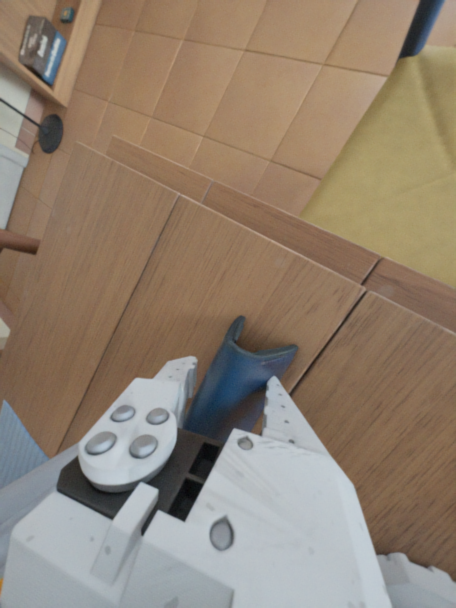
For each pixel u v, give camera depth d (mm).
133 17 1186
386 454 127
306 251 175
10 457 288
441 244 357
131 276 203
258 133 920
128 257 205
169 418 56
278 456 51
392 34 737
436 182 363
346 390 135
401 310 124
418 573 115
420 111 365
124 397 64
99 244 220
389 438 126
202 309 174
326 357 139
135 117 1185
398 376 125
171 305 186
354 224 403
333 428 138
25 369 274
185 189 219
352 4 782
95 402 224
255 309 157
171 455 53
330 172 421
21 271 1632
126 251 206
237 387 85
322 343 140
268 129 903
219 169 991
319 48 826
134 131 1188
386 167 385
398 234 378
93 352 225
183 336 181
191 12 1043
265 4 907
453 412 115
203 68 1020
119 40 1228
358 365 132
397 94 375
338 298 136
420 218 367
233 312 164
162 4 1110
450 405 116
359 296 132
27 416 273
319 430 141
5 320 1586
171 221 185
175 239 184
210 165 1009
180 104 1071
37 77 1339
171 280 186
